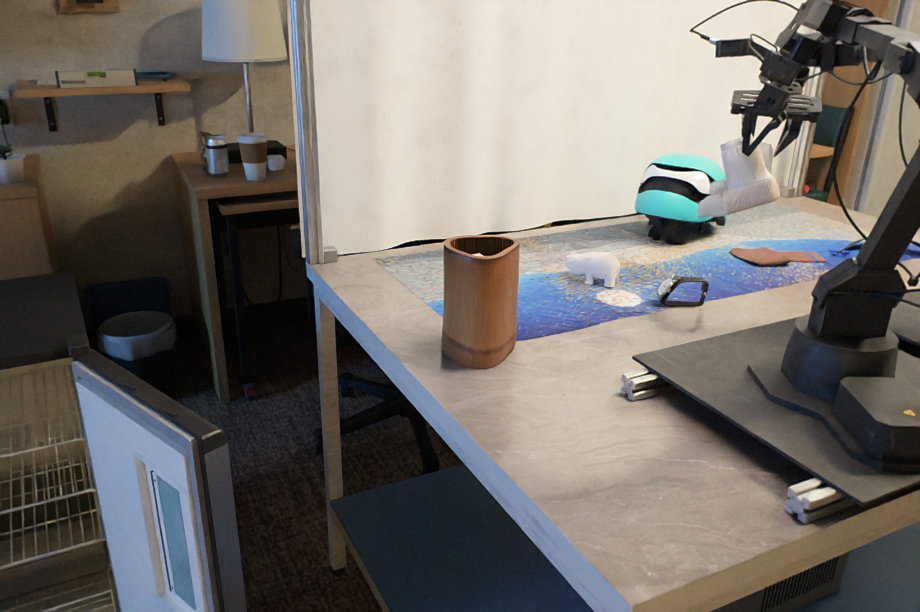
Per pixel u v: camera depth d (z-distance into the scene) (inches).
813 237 70.09
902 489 32.55
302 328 125.32
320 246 60.72
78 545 61.07
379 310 52.79
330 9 56.54
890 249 35.77
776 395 38.96
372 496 70.02
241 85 110.83
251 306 123.13
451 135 64.66
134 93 94.83
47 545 61.04
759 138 44.33
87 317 113.02
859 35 36.92
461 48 62.13
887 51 32.69
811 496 32.18
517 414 40.26
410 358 46.09
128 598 59.47
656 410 40.89
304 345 119.46
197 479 45.48
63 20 98.47
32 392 68.74
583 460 36.45
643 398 42.06
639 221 73.96
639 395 41.72
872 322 38.62
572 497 33.79
